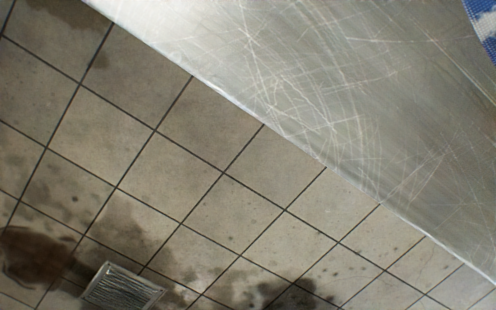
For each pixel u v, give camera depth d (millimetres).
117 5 194
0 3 1134
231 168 1440
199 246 1620
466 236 275
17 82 1259
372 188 252
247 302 1793
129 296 1767
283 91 219
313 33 204
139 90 1286
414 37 205
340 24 201
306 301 1800
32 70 1241
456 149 239
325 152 238
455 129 233
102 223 1554
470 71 215
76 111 1316
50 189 1470
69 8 1151
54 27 1177
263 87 217
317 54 209
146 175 1447
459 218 267
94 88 1278
